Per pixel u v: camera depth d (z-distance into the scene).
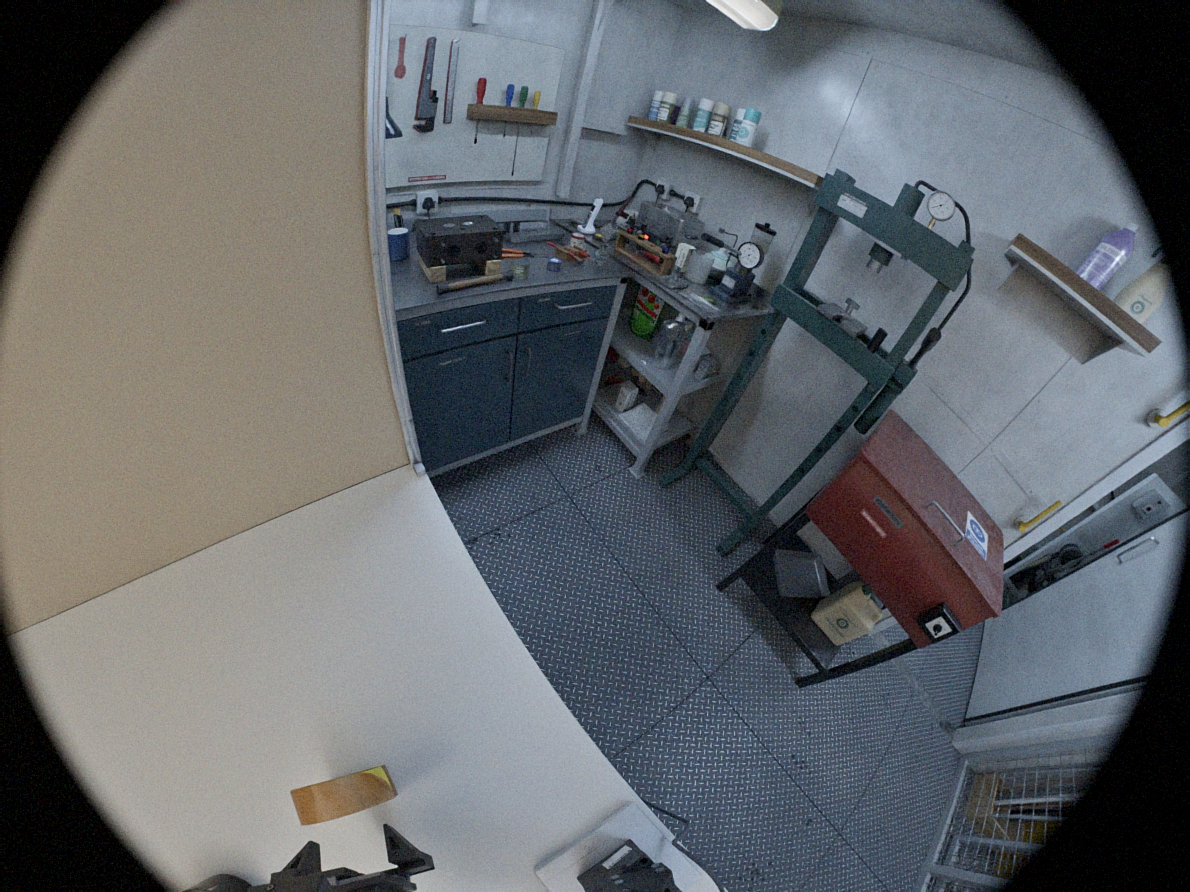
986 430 0.809
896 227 0.692
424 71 0.792
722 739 1.036
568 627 1.254
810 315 1.027
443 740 0.380
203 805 0.201
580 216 1.698
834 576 1.511
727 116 1.091
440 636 0.477
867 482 0.807
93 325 0.170
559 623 1.258
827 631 1.173
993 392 0.760
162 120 0.124
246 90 0.155
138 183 0.139
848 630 1.089
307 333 0.377
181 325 0.250
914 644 0.747
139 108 0.105
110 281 0.165
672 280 1.304
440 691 0.425
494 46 0.843
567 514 1.577
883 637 1.378
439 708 0.408
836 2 0.511
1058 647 0.799
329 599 0.465
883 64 0.593
